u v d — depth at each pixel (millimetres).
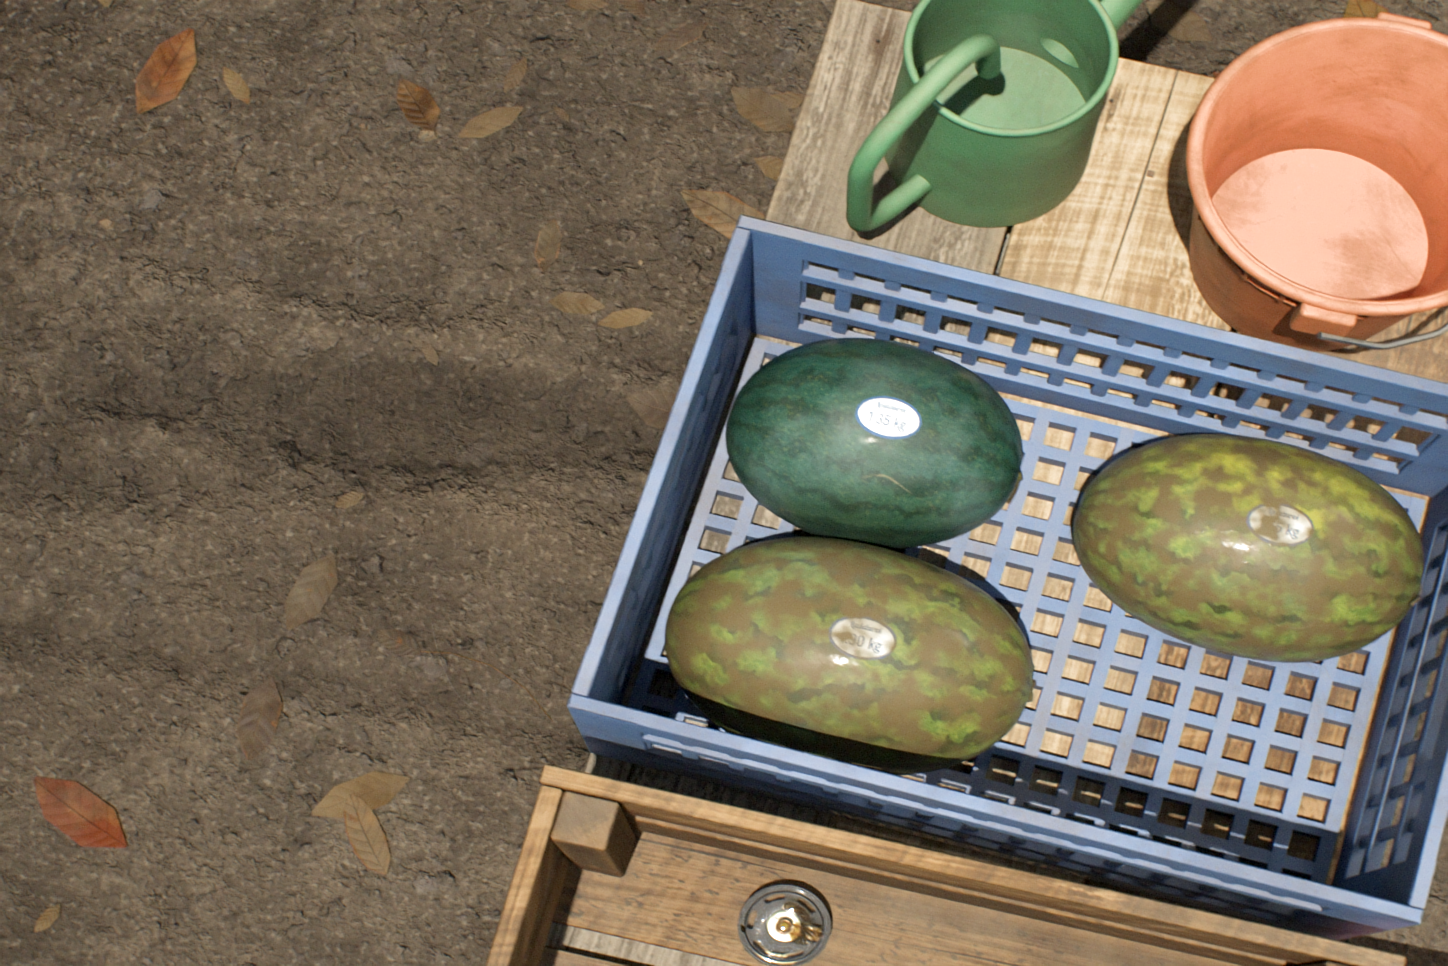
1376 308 1325
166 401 1881
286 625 1831
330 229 1919
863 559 1326
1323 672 1425
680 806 1220
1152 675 1425
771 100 1946
